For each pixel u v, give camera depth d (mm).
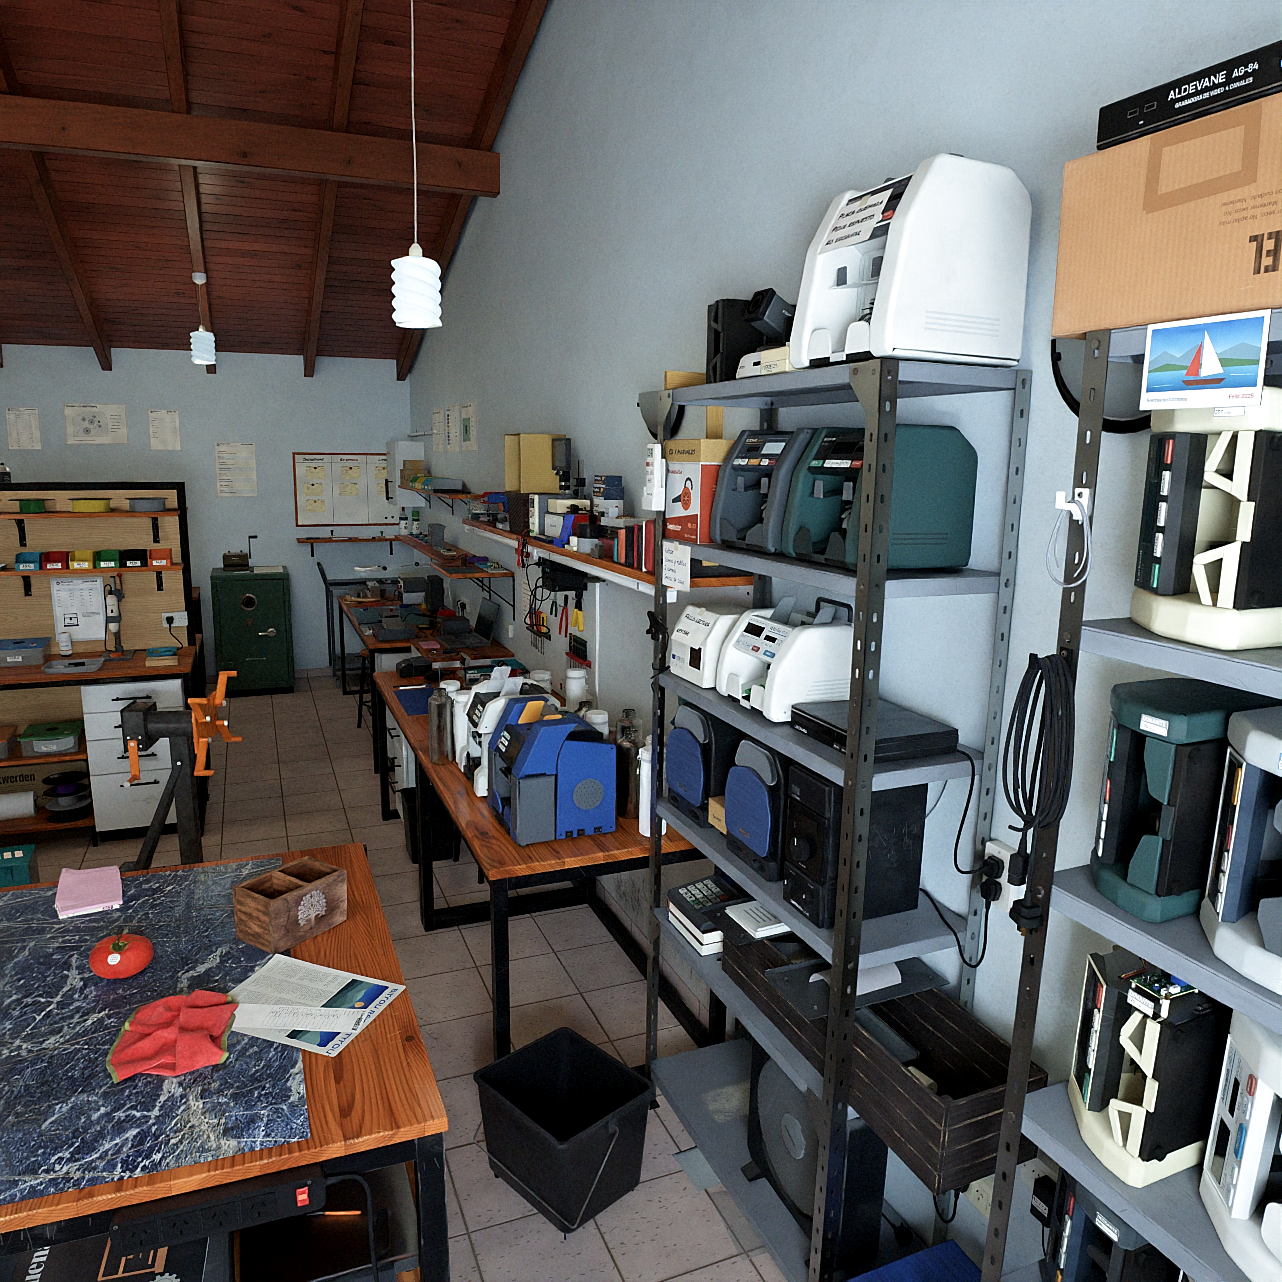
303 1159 1238
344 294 6448
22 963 1670
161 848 4365
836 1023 1735
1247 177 923
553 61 3907
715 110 2634
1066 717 1155
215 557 7372
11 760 4163
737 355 2118
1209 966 1018
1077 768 1597
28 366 6637
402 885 4052
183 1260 1356
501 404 5005
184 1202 1169
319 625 7781
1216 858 1071
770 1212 2119
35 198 4708
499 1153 2316
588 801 2636
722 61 2578
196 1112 1302
